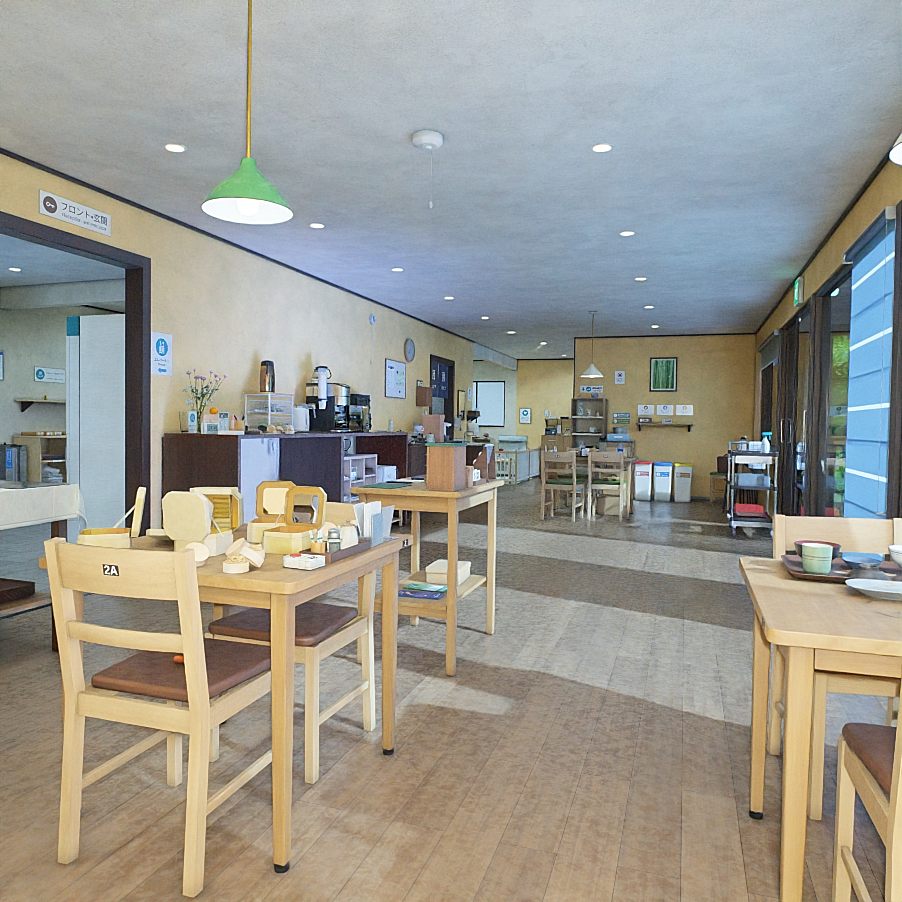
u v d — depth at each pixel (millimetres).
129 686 1724
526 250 5712
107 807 1975
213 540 1926
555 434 14616
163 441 4895
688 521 8243
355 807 1999
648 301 7939
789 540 2355
